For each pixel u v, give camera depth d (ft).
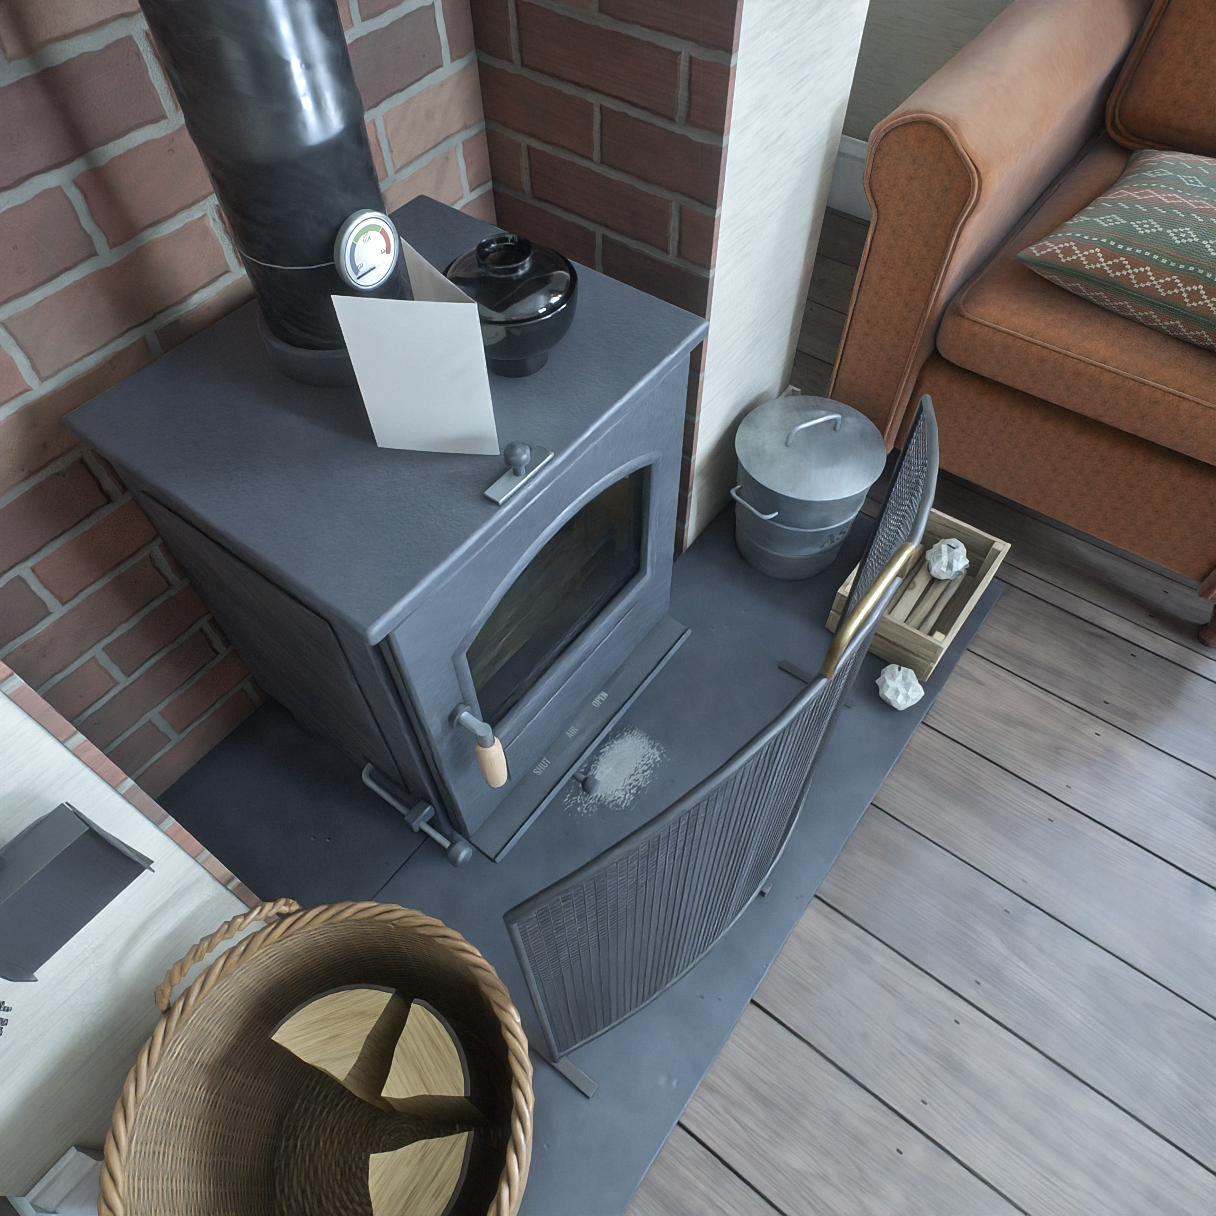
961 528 4.405
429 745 2.742
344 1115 3.213
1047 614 4.503
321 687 2.975
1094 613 4.500
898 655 4.203
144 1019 2.779
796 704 1.977
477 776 3.118
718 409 4.148
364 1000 2.712
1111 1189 3.106
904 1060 3.336
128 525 3.152
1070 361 3.607
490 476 2.388
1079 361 3.597
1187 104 4.010
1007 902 3.666
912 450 2.883
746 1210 3.080
